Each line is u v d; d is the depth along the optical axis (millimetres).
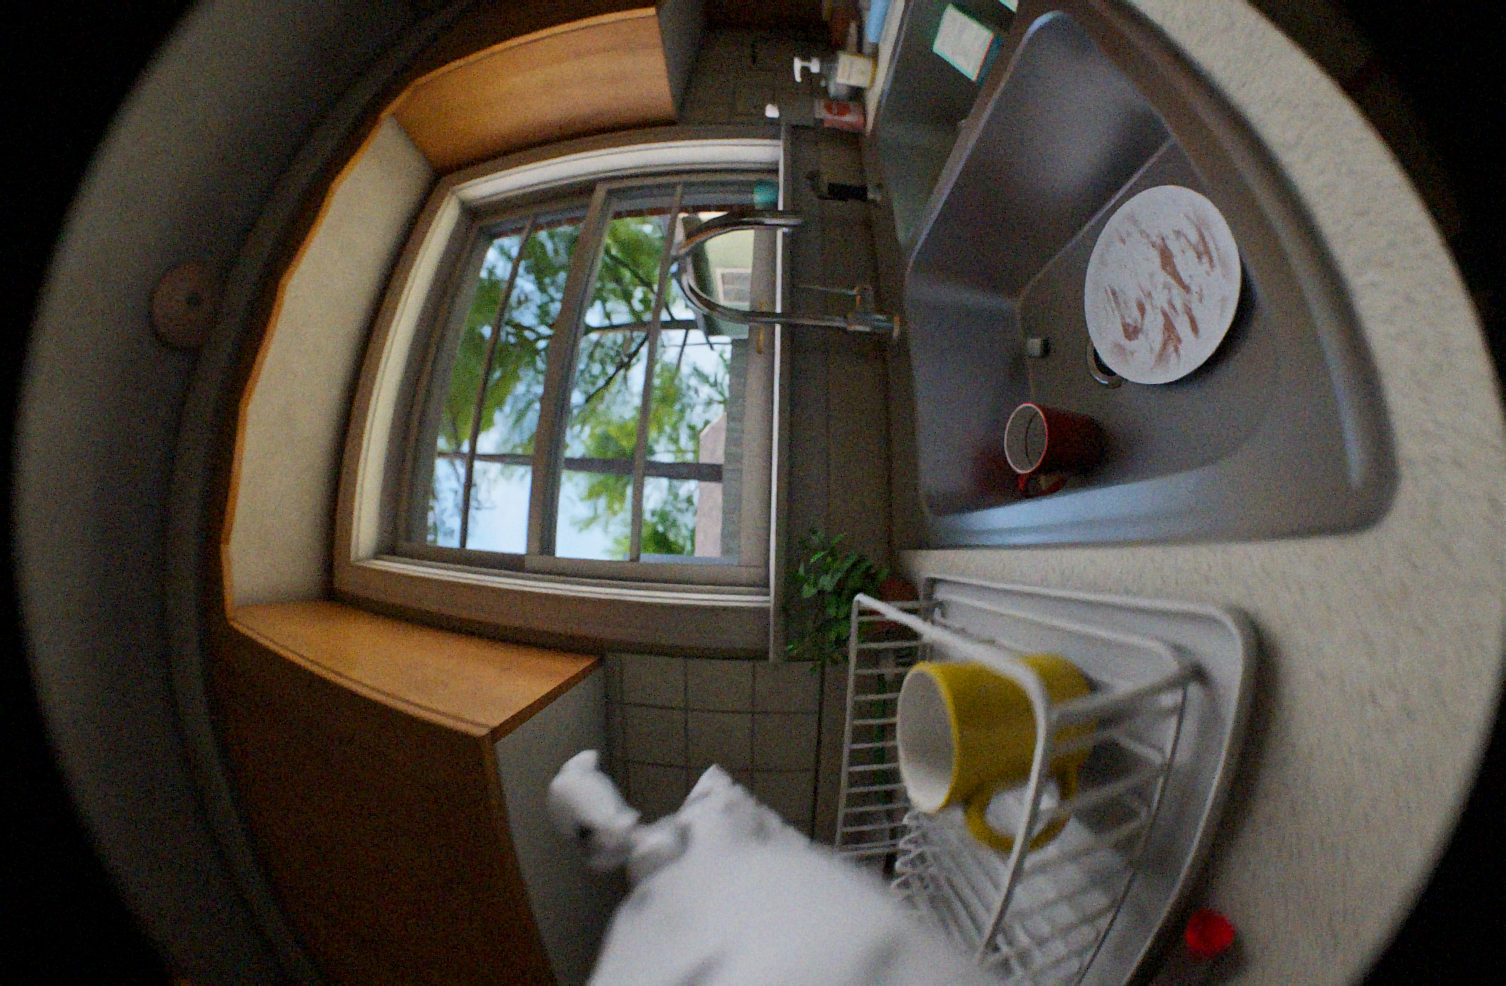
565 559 665
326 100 318
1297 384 62
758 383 712
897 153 547
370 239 538
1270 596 76
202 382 254
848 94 621
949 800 142
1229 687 86
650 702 564
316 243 394
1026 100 203
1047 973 111
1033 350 453
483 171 677
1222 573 102
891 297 566
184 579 214
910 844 350
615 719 559
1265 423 79
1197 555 117
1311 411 57
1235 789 68
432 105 460
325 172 340
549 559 664
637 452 697
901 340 533
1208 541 110
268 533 394
